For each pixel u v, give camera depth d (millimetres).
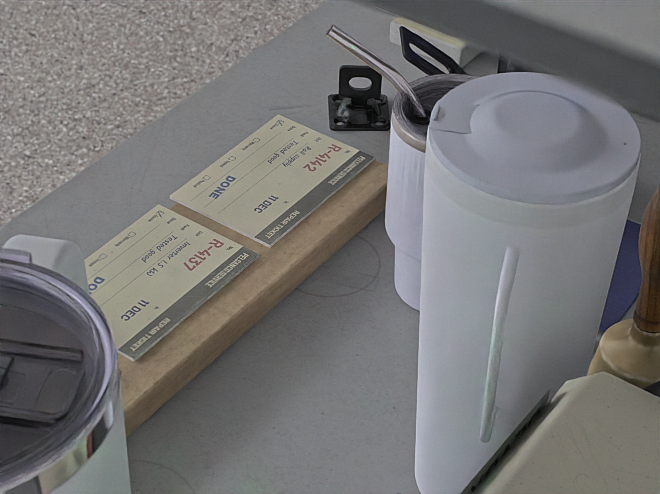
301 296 825
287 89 984
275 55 1016
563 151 568
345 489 718
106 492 438
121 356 757
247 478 722
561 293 589
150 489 715
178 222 838
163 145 932
